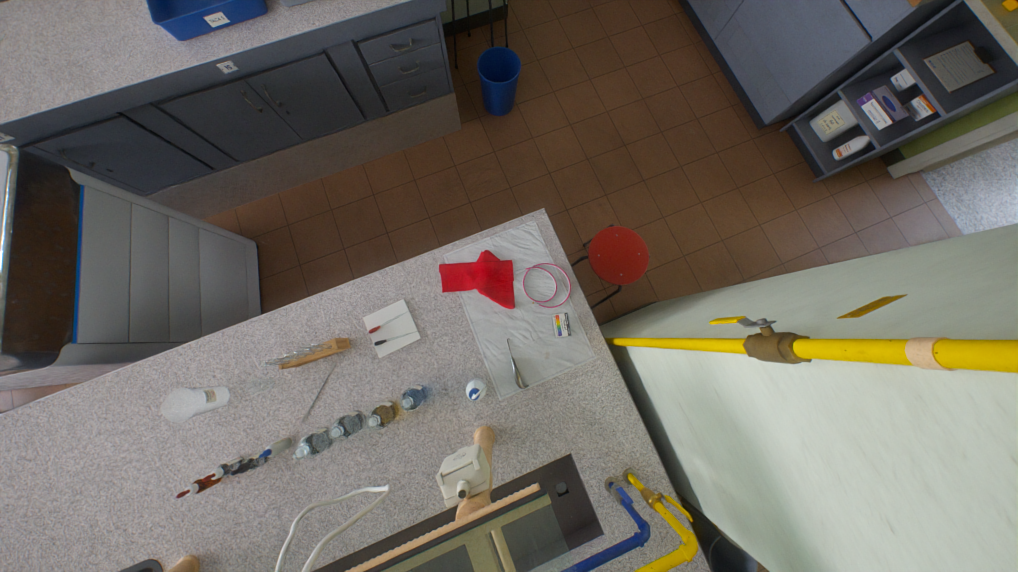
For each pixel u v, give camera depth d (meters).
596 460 0.939
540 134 2.131
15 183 0.949
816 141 2.048
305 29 1.212
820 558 0.542
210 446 0.928
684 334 0.752
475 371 0.982
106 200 1.177
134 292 1.209
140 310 1.218
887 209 2.072
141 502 0.897
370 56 1.422
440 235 1.983
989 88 1.505
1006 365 0.233
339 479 0.917
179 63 1.173
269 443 0.932
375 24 1.283
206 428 0.937
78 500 0.895
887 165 2.123
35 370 0.966
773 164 2.120
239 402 0.952
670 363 0.782
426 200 2.026
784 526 0.601
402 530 0.983
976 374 0.273
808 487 0.506
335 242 1.962
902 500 0.374
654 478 0.933
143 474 0.911
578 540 0.947
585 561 0.682
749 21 1.910
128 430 0.932
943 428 0.310
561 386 0.978
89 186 1.133
